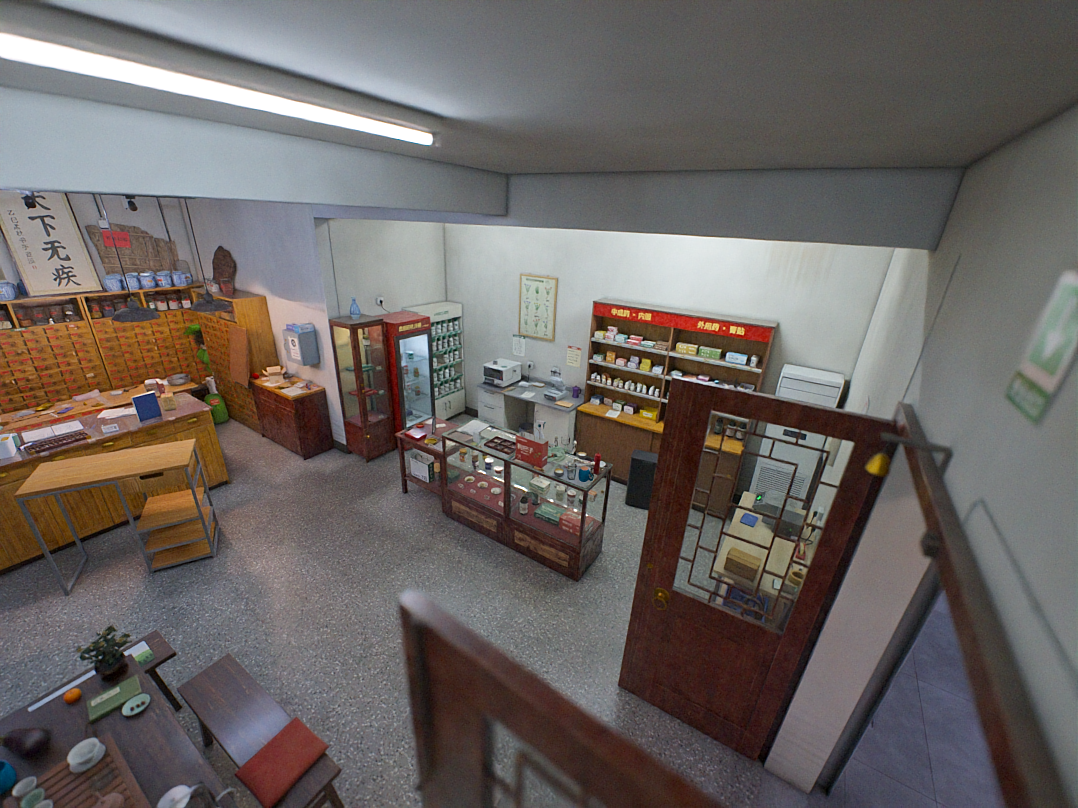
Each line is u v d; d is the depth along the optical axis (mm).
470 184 2941
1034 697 614
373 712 2781
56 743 1900
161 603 3471
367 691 2904
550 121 1494
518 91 1165
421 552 4145
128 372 5908
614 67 955
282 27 814
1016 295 1063
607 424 5219
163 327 6105
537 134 1725
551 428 5507
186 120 1640
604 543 4371
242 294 5746
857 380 3609
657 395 4943
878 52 802
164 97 1358
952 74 884
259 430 6178
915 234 2110
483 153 2277
